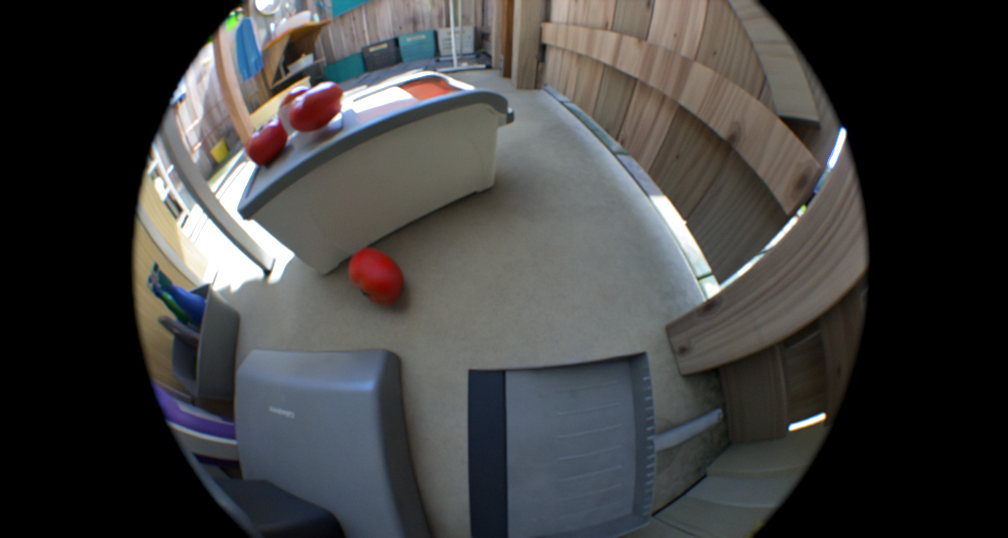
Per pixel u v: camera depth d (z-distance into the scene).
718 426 0.188
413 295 0.312
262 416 0.129
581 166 0.483
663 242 0.374
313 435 0.138
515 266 0.340
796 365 0.088
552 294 0.317
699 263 0.352
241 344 0.231
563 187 0.438
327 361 0.209
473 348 0.277
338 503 0.096
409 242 0.360
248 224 0.401
